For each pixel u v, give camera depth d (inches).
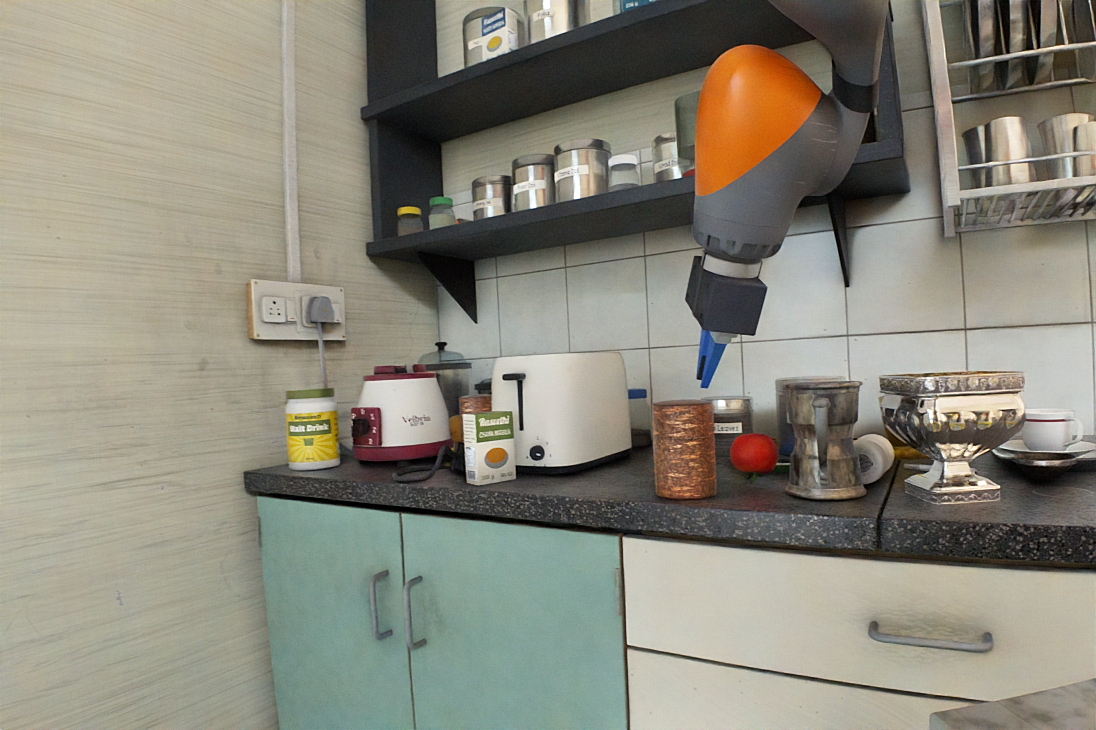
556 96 56.24
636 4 44.56
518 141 61.77
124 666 40.14
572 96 56.40
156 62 43.04
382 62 59.50
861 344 46.48
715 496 31.38
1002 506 25.46
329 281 56.23
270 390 50.95
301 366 53.52
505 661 36.27
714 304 26.89
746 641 28.91
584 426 40.14
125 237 41.46
